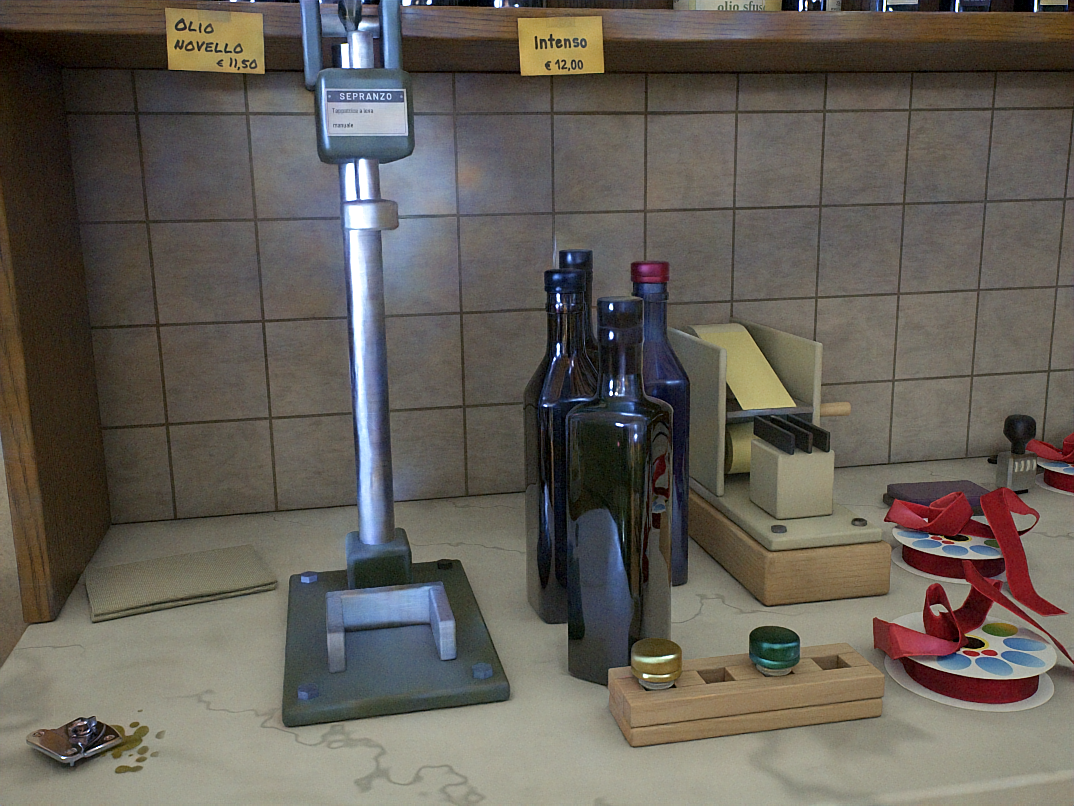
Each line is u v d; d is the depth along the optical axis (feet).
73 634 2.693
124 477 3.528
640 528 2.246
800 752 2.079
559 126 3.593
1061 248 4.090
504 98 3.536
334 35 2.549
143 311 3.434
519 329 3.707
